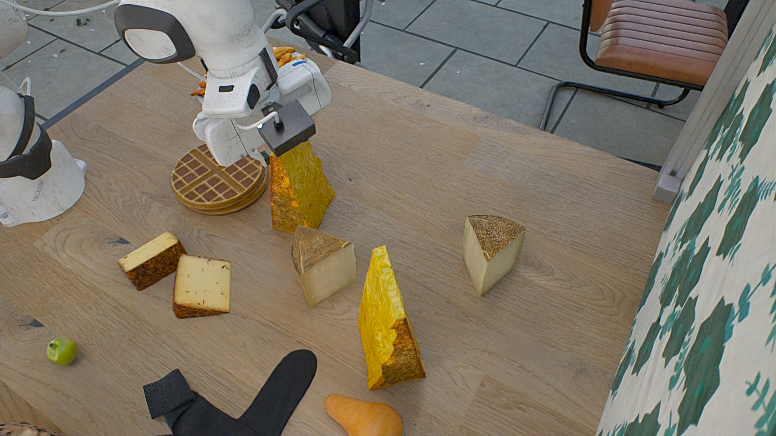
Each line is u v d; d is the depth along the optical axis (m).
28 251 0.941
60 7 2.869
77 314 0.858
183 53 0.661
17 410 0.758
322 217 0.977
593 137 2.144
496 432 0.733
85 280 0.900
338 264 0.827
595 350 0.808
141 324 0.846
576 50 2.535
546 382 0.777
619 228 0.957
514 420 0.743
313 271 0.797
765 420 0.273
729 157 0.655
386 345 0.705
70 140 1.127
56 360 0.775
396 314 0.631
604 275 0.894
